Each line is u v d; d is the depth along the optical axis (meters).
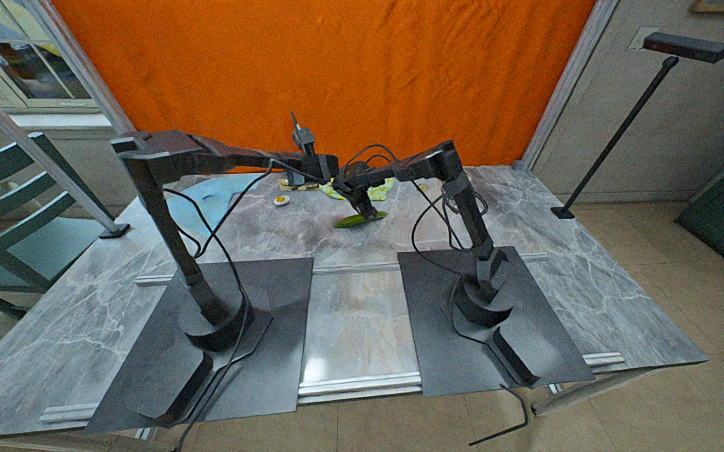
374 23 0.793
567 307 0.692
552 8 0.808
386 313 0.665
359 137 1.051
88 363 0.561
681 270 1.794
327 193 0.992
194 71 0.837
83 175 1.758
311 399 0.525
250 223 0.889
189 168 0.349
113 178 1.791
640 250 1.919
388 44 0.839
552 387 1.056
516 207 0.994
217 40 0.789
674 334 0.646
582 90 1.599
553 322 0.633
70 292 0.682
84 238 1.261
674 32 1.429
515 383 0.534
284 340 0.583
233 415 0.482
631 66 1.537
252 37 0.791
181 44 0.785
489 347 0.582
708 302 1.616
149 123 0.938
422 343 0.587
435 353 0.572
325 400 0.525
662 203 2.348
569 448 1.087
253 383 0.520
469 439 1.099
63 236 1.267
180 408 0.470
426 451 1.067
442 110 1.009
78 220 1.349
